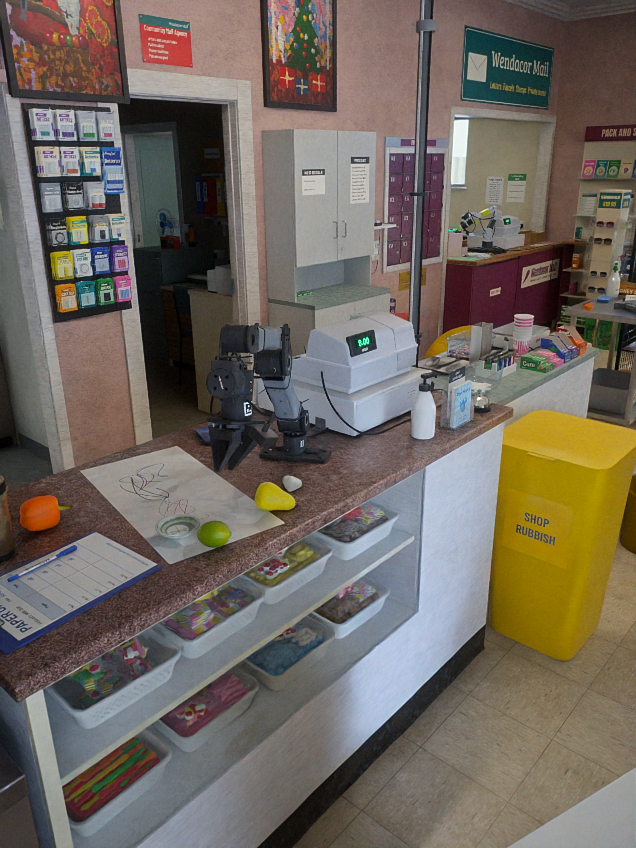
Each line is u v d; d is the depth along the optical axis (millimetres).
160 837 1430
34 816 1266
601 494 2222
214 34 3725
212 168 5723
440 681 2331
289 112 4260
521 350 3010
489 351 2931
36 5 2989
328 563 1884
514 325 3004
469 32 5492
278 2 3972
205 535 1408
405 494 2003
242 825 1647
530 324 2967
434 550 2081
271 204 4234
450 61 5401
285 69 4127
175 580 1327
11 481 3992
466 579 2312
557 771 2053
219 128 5885
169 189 7651
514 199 7482
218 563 1382
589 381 3229
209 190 5870
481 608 2472
